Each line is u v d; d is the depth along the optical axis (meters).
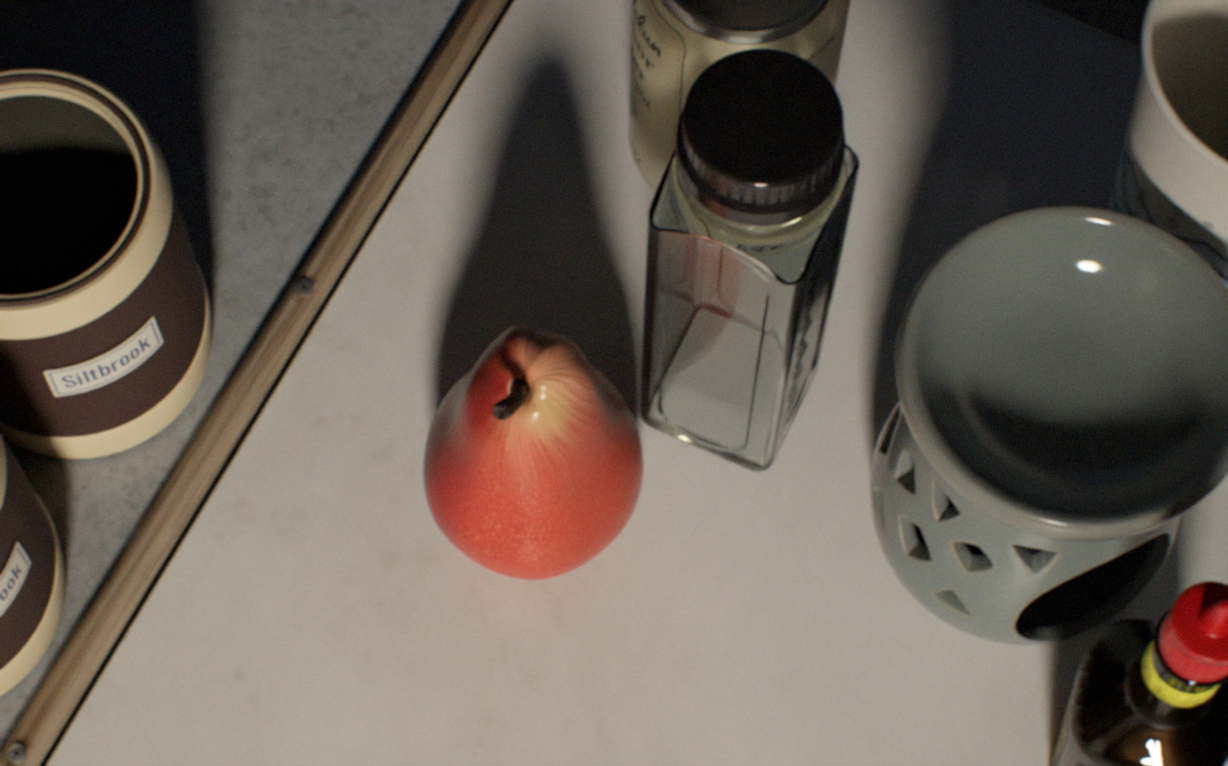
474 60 0.899
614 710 0.782
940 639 0.792
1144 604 0.798
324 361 0.827
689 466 0.814
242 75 0.869
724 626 0.793
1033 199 0.855
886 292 0.840
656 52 0.760
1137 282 0.717
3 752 0.768
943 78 0.873
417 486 0.810
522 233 0.847
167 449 0.814
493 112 0.865
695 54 0.748
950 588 0.753
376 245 0.844
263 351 0.821
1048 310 0.721
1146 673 0.677
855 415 0.822
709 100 0.660
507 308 0.836
